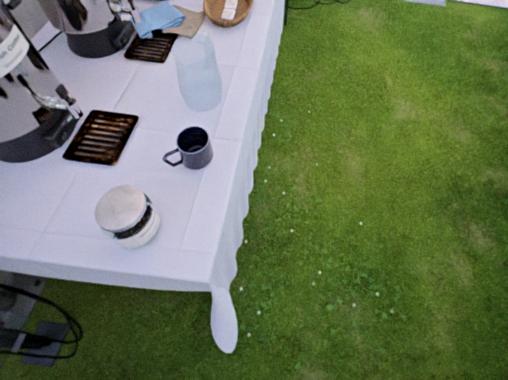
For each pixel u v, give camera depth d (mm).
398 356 1232
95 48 1023
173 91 990
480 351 1267
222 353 1187
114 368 1132
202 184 811
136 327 1198
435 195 1674
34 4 1217
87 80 985
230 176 832
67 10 889
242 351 1196
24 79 677
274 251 1427
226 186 814
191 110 951
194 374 1143
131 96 963
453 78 2237
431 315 1328
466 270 1454
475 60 2398
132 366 1140
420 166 1776
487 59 2396
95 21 945
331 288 1357
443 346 1266
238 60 1102
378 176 1712
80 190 772
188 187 802
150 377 1127
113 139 862
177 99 972
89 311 1228
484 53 2460
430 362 1230
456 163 1810
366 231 1521
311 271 1391
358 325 1283
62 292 1257
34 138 778
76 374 1109
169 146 869
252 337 1212
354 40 2413
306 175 1676
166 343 1190
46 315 1207
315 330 1259
